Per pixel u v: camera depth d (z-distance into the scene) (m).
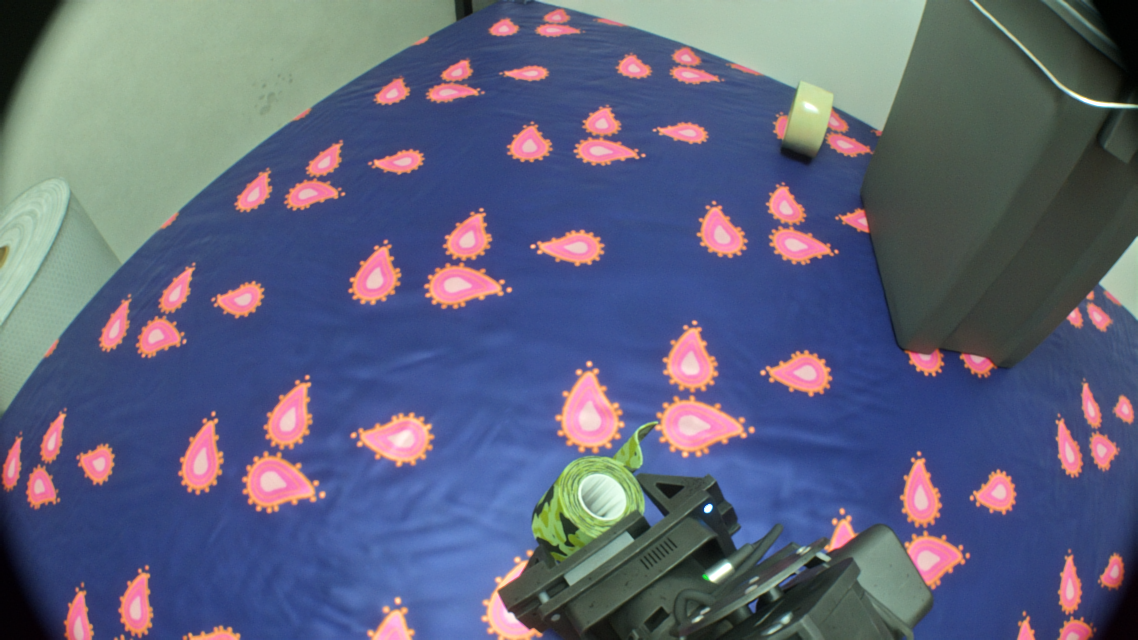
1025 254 0.366
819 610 0.111
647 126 0.700
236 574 0.368
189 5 0.846
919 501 0.419
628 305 0.533
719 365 0.498
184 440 0.431
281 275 0.546
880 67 0.669
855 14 0.632
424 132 0.685
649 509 0.422
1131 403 0.468
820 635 0.101
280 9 1.087
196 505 0.397
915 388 0.486
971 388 0.486
